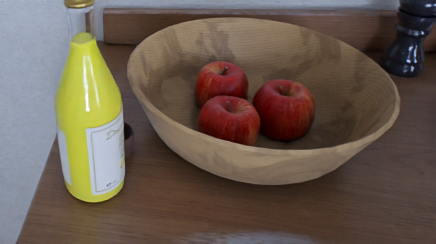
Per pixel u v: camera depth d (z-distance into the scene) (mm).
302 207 424
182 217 425
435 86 583
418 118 528
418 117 529
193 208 434
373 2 679
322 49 545
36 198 464
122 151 438
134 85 477
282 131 485
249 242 394
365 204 421
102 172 425
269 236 398
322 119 513
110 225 424
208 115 474
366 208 417
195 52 619
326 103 525
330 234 395
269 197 438
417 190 431
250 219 417
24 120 975
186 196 449
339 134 478
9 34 864
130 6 775
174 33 607
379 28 658
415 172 452
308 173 398
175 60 607
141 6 770
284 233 400
